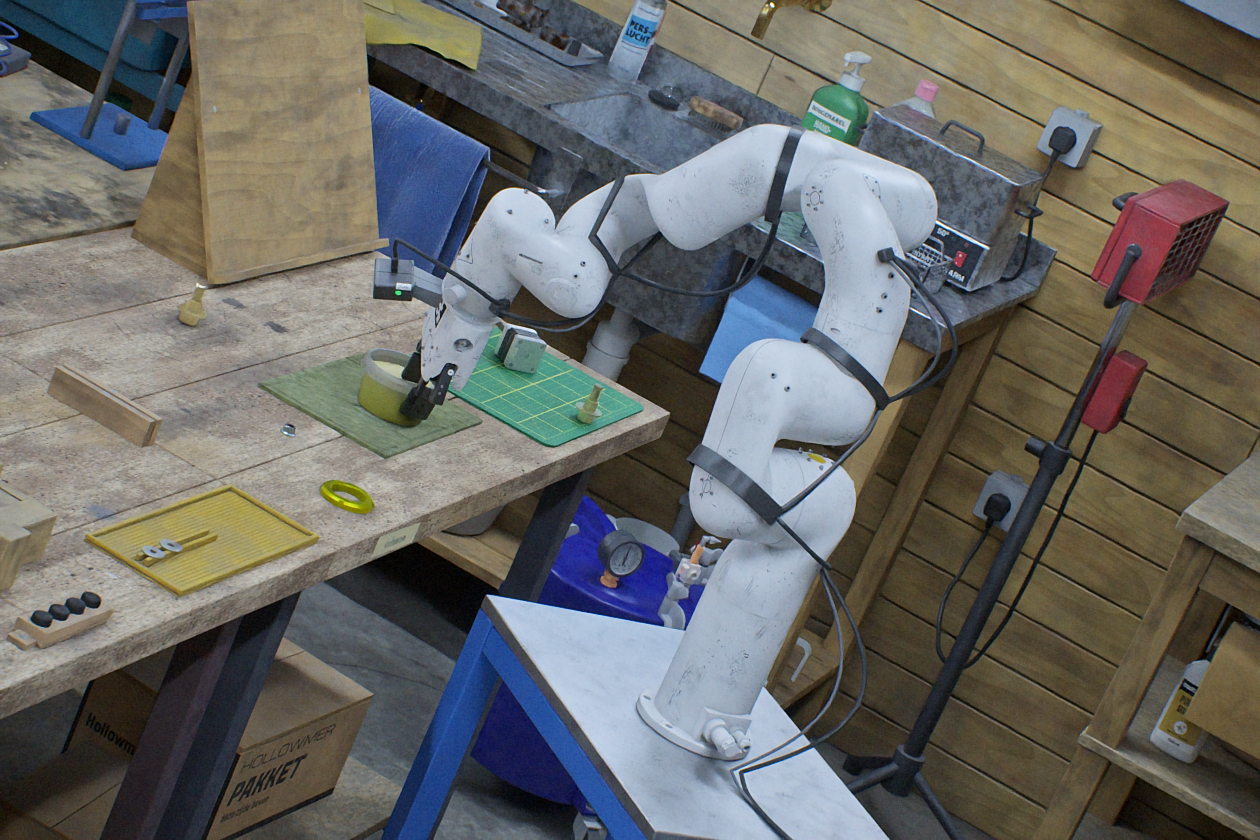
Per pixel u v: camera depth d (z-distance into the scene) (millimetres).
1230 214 5164
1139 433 5277
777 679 5046
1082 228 5262
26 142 3912
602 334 5271
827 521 3131
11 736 3845
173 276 3680
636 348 5602
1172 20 5153
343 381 3574
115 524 2962
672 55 5469
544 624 3334
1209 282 5194
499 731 4782
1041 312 5310
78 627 2733
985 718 5455
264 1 3797
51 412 3166
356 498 3282
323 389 3525
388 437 3469
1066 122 5185
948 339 4989
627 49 5418
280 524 3133
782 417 3050
